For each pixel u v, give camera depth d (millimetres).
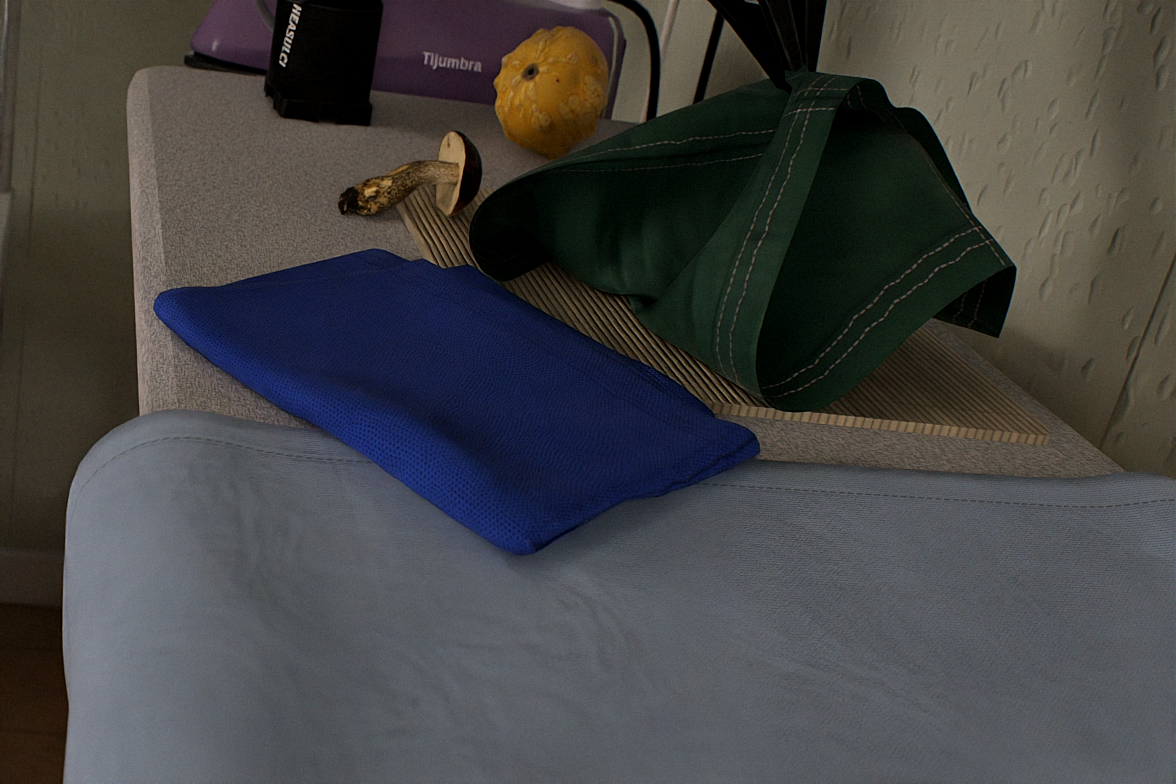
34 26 1563
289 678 311
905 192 494
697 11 1026
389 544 373
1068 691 355
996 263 482
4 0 1465
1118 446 590
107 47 1578
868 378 517
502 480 386
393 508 390
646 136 527
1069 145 633
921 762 321
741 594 375
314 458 408
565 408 442
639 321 536
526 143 727
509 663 333
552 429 426
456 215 620
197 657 310
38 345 1712
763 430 473
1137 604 399
